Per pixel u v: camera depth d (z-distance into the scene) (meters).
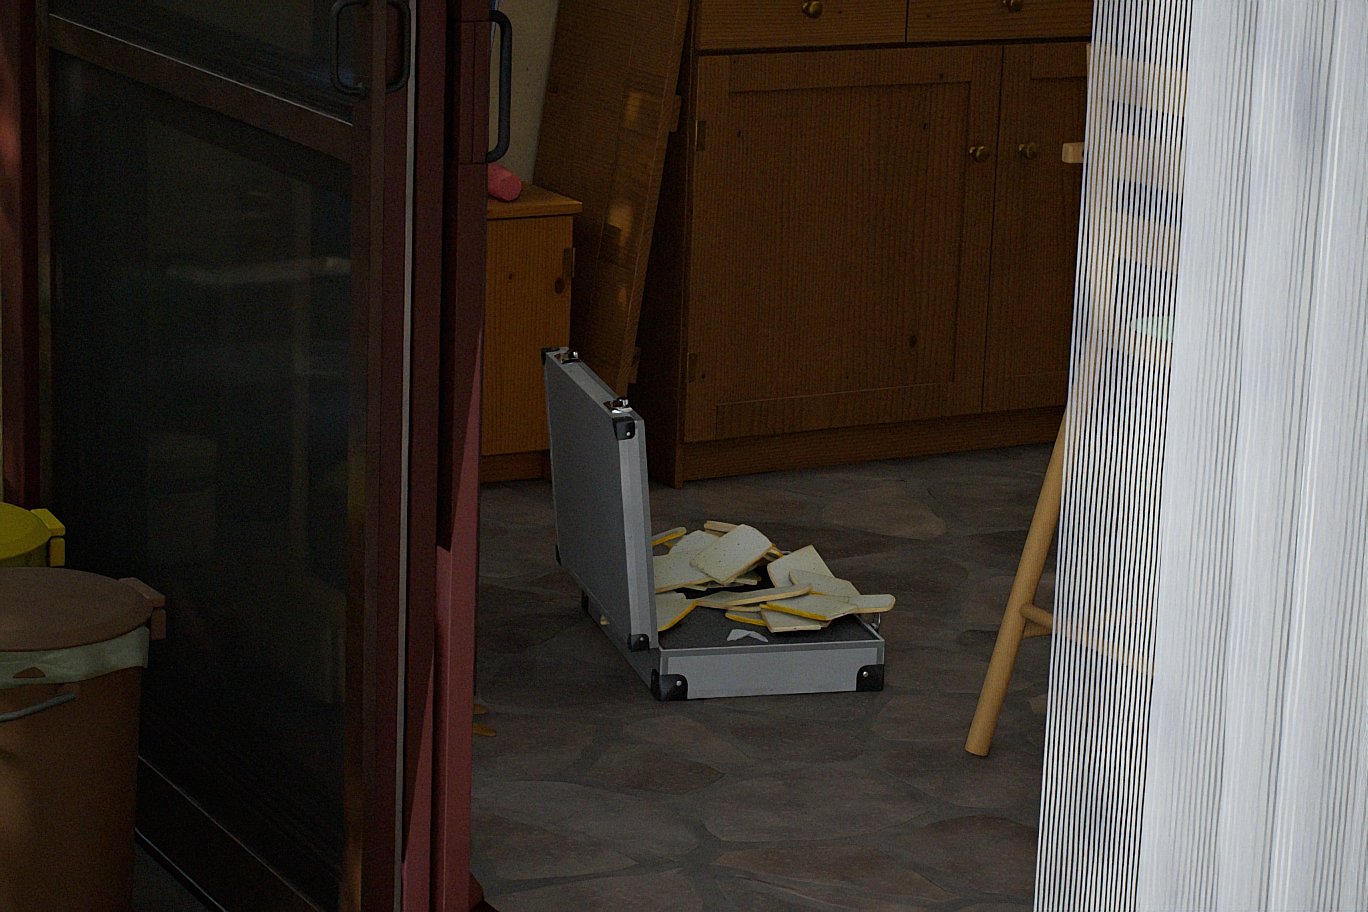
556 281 5.582
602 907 3.865
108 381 4.218
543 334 5.593
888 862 4.037
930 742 4.473
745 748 4.423
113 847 3.470
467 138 3.336
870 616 5.013
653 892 3.916
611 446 4.535
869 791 4.275
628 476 4.501
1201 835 2.521
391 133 3.308
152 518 3.911
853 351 5.779
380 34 3.245
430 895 3.554
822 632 4.693
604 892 3.910
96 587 3.495
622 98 5.609
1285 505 2.398
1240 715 2.466
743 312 5.652
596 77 5.688
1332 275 2.464
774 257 5.657
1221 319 2.613
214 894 3.823
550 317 5.592
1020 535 5.481
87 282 4.033
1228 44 2.555
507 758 4.347
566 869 3.977
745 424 5.696
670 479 5.691
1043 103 5.854
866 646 4.652
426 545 3.431
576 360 4.809
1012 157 5.838
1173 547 2.659
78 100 4.007
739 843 4.085
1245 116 2.401
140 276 3.874
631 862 4.007
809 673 4.640
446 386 3.408
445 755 3.490
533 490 5.648
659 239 5.650
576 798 4.212
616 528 4.570
